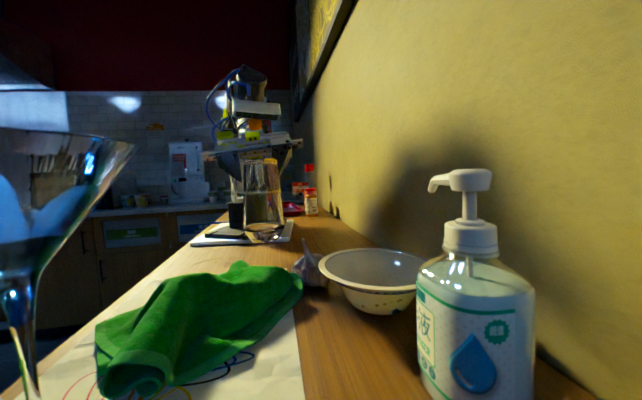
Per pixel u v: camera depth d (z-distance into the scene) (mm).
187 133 2431
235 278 309
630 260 154
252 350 228
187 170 2160
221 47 2431
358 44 584
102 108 2316
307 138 1517
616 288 161
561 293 193
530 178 210
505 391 147
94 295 1847
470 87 267
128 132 2359
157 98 2374
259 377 197
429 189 208
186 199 2193
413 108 376
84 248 1782
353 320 268
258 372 202
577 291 182
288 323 267
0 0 2152
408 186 403
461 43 275
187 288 252
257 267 324
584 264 177
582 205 176
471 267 171
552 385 180
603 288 168
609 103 159
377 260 334
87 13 2260
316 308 296
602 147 164
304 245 347
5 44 1840
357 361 210
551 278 199
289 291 332
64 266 1807
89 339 256
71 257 1809
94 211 1869
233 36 2439
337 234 638
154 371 190
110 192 1938
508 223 232
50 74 2211
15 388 199
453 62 289
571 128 180
